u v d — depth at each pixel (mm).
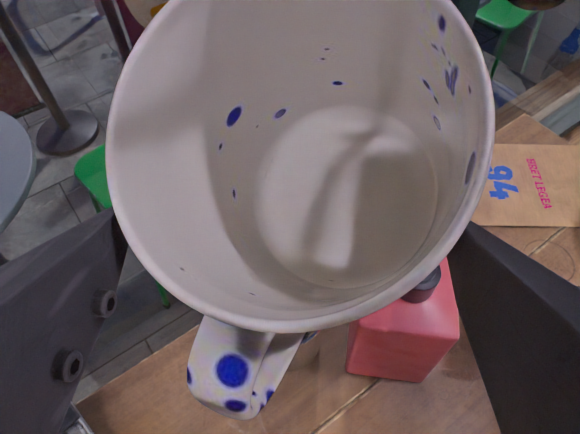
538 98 2234
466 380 435
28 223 1841
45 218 1855
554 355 70
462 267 99
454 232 77
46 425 80
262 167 180
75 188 1945
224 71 125
